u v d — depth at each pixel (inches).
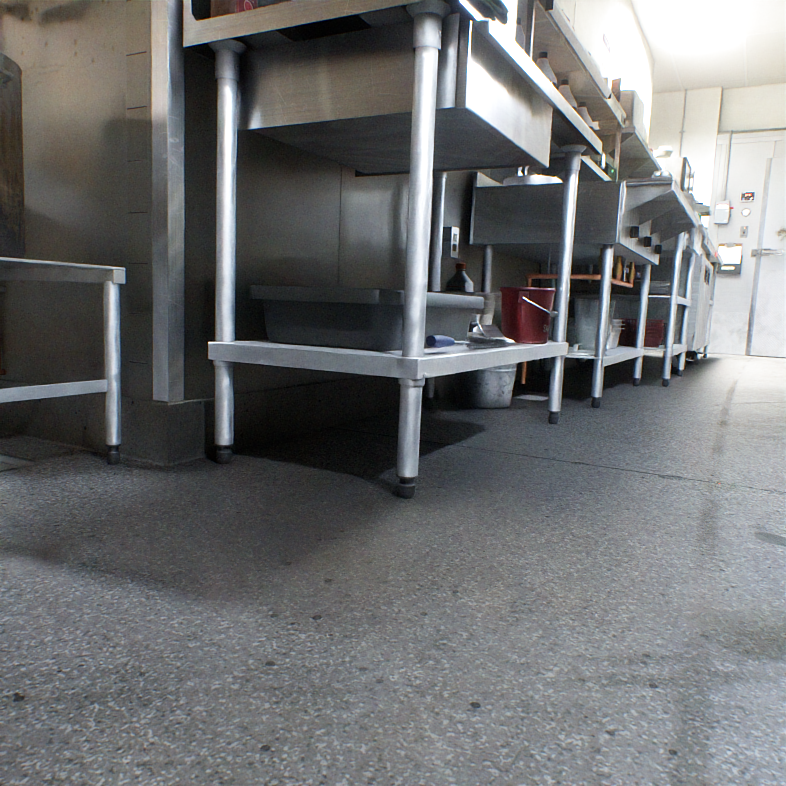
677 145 288.84
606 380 150.33
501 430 81.63
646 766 21.66
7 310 66.88
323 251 75.73
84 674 25.54
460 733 22.95
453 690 25.52
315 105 53.29
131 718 23.00
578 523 46.57
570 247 84.71
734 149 278.97
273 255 68.07
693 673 27.48
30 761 20.69
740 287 282.76
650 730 23.56
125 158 57.25
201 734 22.31
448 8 46.21
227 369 57.86
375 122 53.54
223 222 56.14
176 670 26.08
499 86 52.26
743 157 277.73
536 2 103.50
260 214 65.71
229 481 53.53
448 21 47.52
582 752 22.22
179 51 54.89
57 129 60.91
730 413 105.23
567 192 83.91
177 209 56.35
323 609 31.82
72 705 23.59
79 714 23.10
